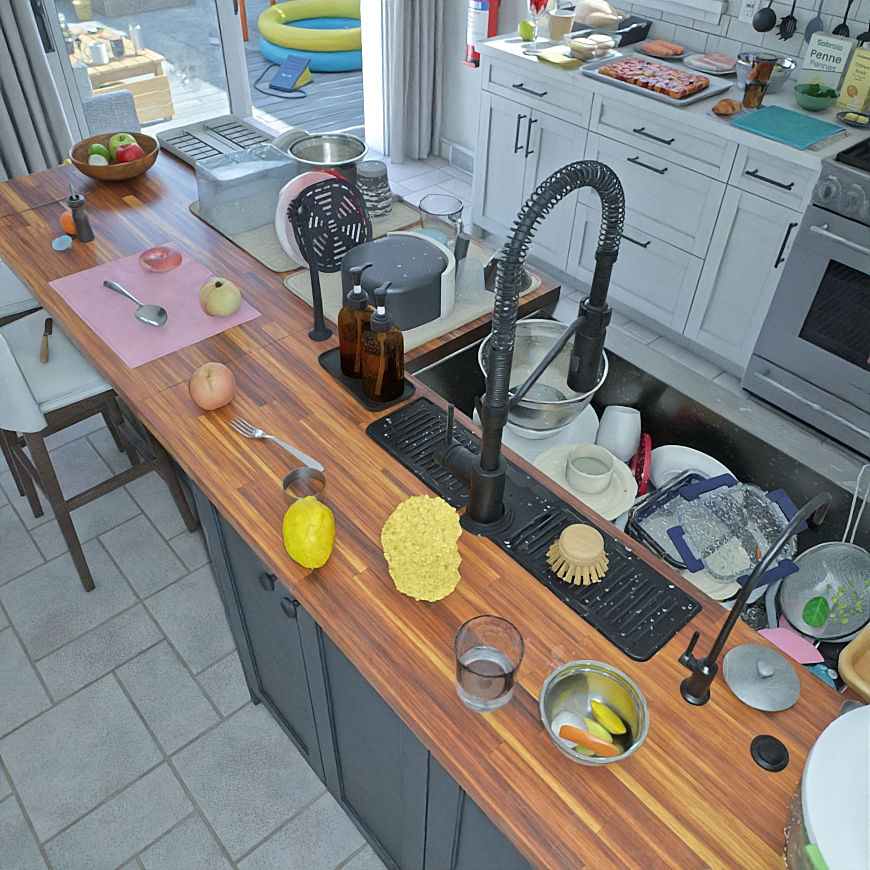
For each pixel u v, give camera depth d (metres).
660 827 0.819
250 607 1.458
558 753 0.878
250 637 1.586
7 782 1.729
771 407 2.796
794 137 2.311
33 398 1.667
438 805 1.057
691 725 0.907
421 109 4.198
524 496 1.178
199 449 1.243
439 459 1.139
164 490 2.421
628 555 1.095
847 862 0.651
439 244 1.547
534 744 0.886
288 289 1.612
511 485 1.194
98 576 2.166
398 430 1.281
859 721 0.748
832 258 2.304
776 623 1.162
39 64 2.842
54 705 1.874
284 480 1.166
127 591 2.130
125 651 1.989
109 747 1.797
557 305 1.658
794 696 0.923
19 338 1.886
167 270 1.649
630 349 1.542
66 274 1.641
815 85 2.506
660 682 0.948
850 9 2.534
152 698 1.893
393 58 3.930
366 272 1.465
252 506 1.153
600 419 1.649
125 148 1.982
